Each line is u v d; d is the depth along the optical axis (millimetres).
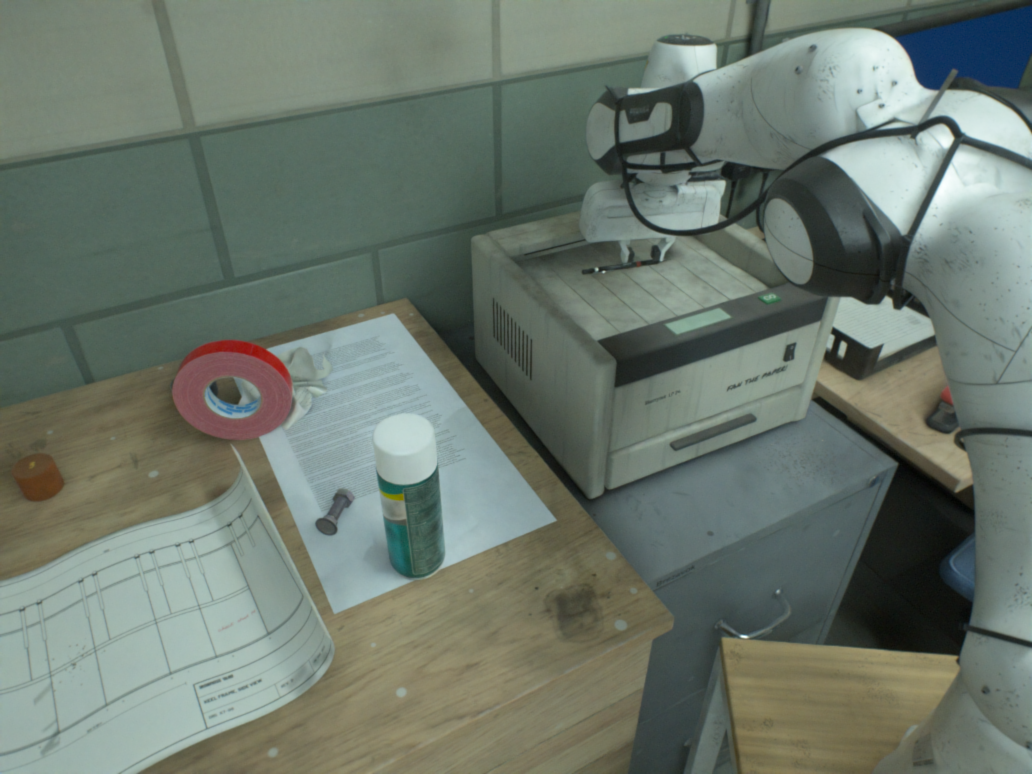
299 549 871
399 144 1153
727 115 700
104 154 973
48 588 829
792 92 604
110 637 771
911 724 825
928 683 862
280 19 985
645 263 1167
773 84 627
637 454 1023
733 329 972
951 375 526
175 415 1060
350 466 975
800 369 1090
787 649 897
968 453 542
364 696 729
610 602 810
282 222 1132
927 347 1257
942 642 1672
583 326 1044
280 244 1149
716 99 709
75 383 1114
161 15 923
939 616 1724
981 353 493
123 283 1071
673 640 1062
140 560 847
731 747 838
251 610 805
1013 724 490
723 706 886
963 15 1337
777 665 881
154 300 1105
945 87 565
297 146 1083
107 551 857
